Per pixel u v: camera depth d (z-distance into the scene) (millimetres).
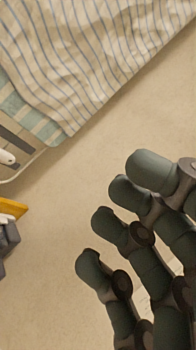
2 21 265
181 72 488
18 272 467
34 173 582
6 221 460
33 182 568
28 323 406
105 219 91
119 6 343
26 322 409
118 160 467
